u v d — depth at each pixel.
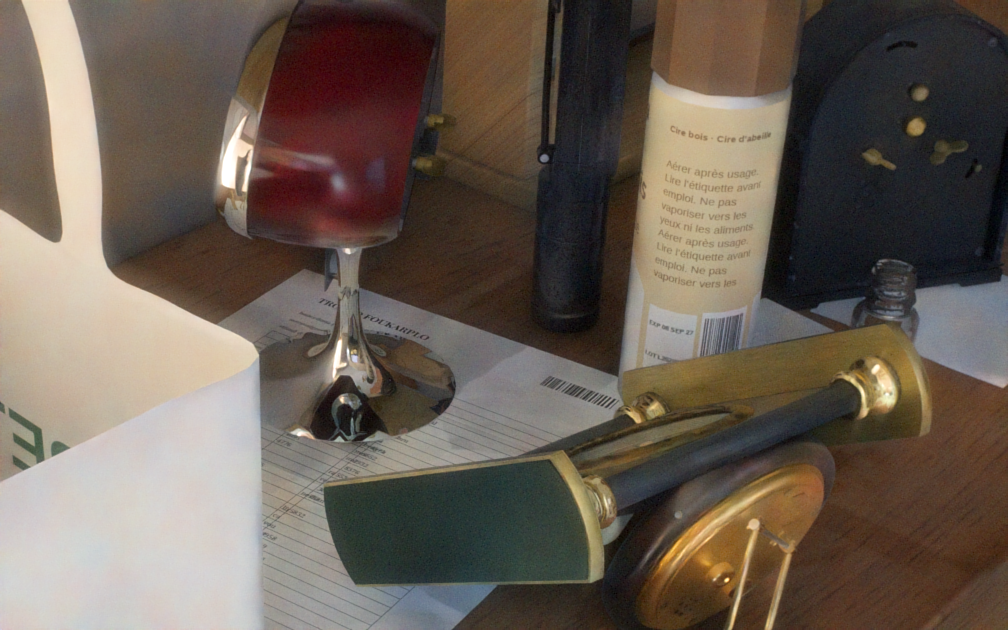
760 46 0.664
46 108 0.823
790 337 0.815
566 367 0.803
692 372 0.700
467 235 0.917
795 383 0.653
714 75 0.671
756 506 0.597
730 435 0.580
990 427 0.767
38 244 0.391
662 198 0.709
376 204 0.657
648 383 0.724
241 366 0.355
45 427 0.421
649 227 0.721
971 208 0.856
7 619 0.322
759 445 0.585
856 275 0.857
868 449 0.751
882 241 0.853
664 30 0.682
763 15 0.657
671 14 0.674
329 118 0.653
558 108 0.772
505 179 0.945
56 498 0.318
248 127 0.652
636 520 0.705
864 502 0.718
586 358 0.812
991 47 0.810
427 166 0.700
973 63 0.812
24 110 0.814
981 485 0.729
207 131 0.908
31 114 0.818
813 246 0.844
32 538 0.318
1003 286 0.875
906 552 0.689
